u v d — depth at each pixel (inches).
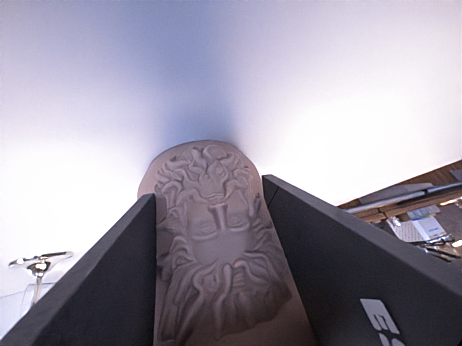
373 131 5.50
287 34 2.21
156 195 2.96
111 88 2.27
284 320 2.09
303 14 2.06
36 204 4.36
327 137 5.07
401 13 2.37
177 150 3.47
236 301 2.04
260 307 2.08
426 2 2.32
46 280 17.67
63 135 2.73
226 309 2.01
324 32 2.31
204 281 2.12
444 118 5.98
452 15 2.58
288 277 2.55
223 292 2.03
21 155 2.89
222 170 2.95
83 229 6.91
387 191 49.39
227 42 2.12
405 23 2.51
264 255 2.35
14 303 20.32
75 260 12.29
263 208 3.10
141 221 2.21
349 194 17.76
